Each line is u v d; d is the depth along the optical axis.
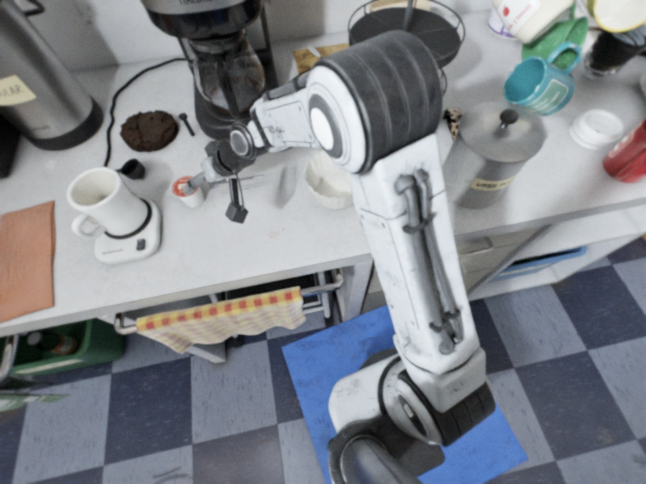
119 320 0.589
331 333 0.650
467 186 0.562
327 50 0.840
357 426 0.408
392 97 0.163
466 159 0.524
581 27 0.651
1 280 0.566
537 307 1.321
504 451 0.554
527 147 0.491
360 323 0.658
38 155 0.699
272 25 0.831
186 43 0.668
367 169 0.187
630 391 1.175
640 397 1.166
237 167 0.451
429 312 0.232
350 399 0.429
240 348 1.273
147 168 0.676
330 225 0.604
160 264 0.576
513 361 1.230
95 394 1.209
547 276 1.349
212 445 1.128
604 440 1.109
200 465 1.102
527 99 0.585
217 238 0.597
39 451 1.130
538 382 1.195
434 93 0.172
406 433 0.397
